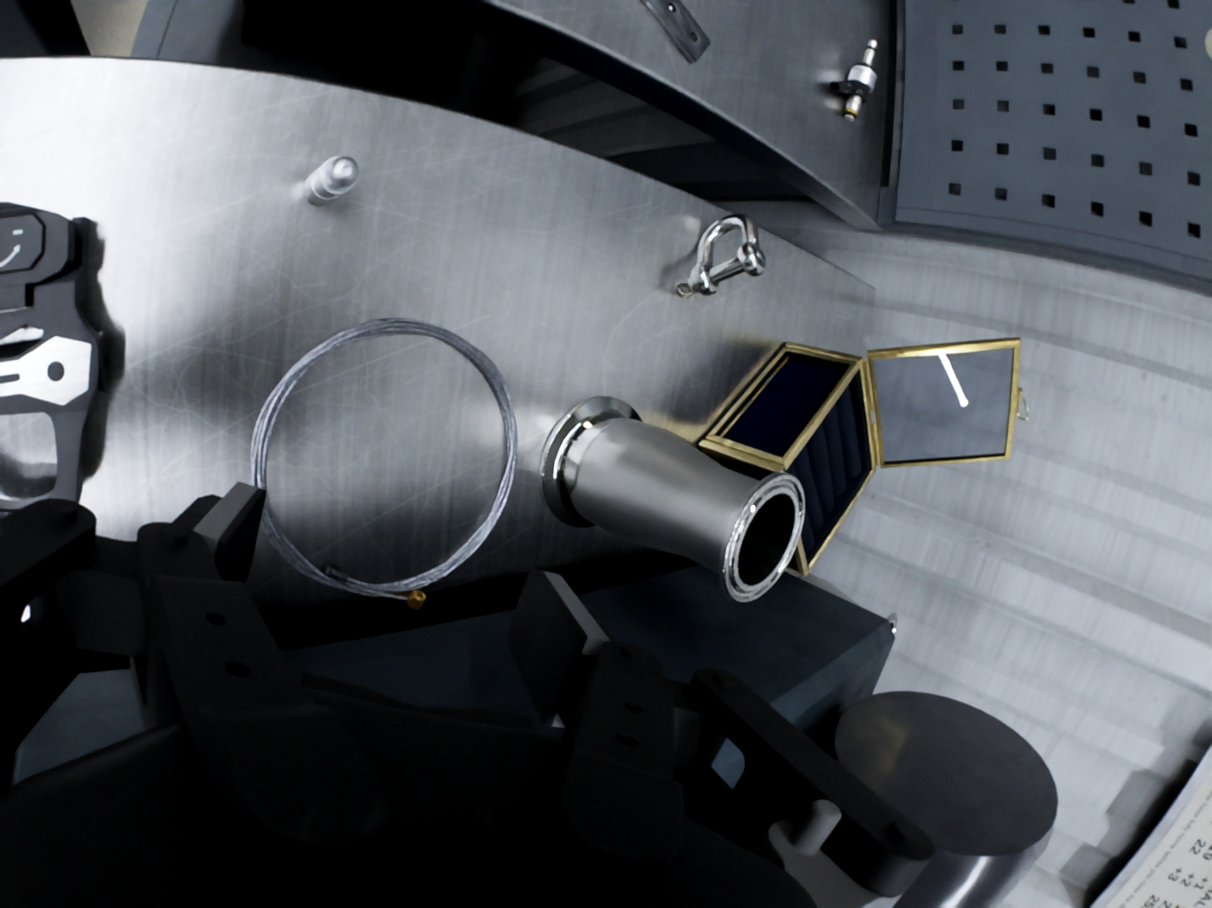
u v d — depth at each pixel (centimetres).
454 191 18.8
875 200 38.9
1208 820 18.6
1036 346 34.4
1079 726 30.6
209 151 12.8
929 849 5.8
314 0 57.7
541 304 22.8
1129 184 23.0
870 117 35.8
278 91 13.5
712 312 29.7
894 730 21.3
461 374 21.4
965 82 30.7
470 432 22.4
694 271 25.8
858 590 48.1
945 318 40.3
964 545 38.8
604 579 30.1
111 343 12.6
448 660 19.7
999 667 37.0
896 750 19.9
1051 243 28.7
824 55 30.2
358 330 18.0
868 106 35.3
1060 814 30.3
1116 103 22.0
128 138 10.8
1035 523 35.6
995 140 30.1
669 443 22.9
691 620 25.8
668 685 10.6
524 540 25.8
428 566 22.8
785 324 34.5
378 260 17.9
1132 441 29.1
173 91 11.2
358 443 19.4
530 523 25.7
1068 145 25.8
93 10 44.8
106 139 10.3
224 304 14.8
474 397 22.1
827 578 50.7
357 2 62.0
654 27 21.6
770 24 26.3
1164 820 21.8
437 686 18.0
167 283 13.3
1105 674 29.9
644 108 64.8
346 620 20.8
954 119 32.2
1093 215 25.6
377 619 21.8
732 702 9.5
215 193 13.5
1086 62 22.7
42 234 8.6
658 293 26.8
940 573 40.3
